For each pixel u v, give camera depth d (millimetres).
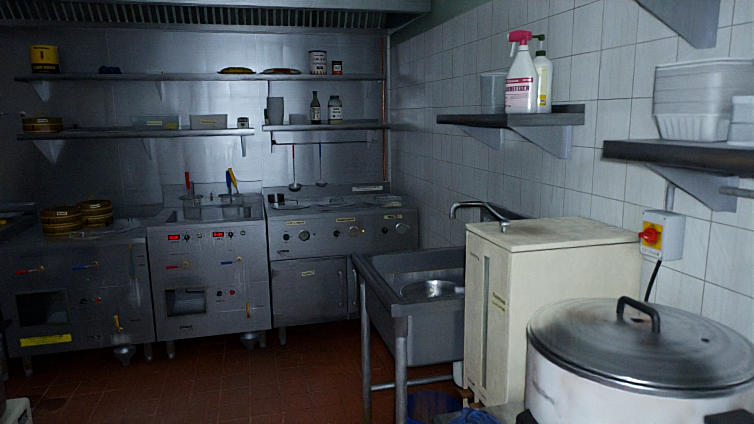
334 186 3900
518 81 1685
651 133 1429
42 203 3526
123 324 3056
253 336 3375
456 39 2688
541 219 1684
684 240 1341
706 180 1186
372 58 3895
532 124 1660
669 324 1102
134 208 3584
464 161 2680
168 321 3117
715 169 893
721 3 1199
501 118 1675
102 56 3457
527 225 1596
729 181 1200
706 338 1042
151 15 3369
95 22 3312
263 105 3764
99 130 3528
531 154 2042
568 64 1776
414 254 2292
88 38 3419
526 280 1385
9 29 3303
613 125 1576
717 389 908
